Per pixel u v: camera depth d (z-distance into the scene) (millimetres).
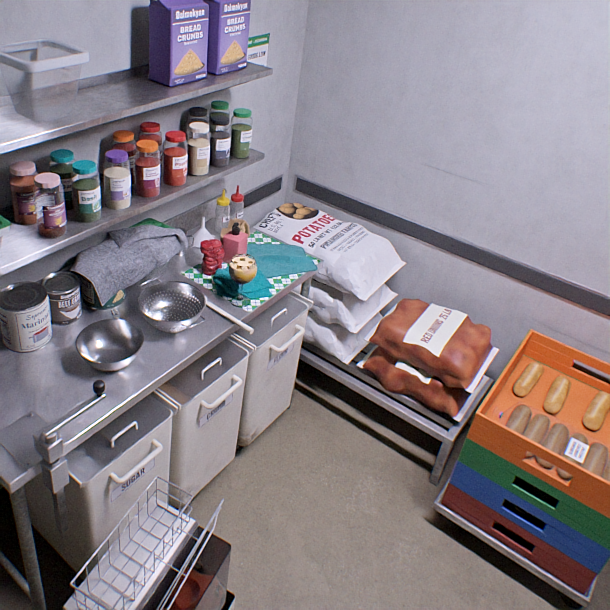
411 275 2984
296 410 3020
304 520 2499
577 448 2177
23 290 1978
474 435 2222
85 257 2153
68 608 1591
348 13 2703
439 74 2535
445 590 2283
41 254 1788
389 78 2687
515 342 2749
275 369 2586
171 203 2586
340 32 2761
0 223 1715
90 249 2203
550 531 2157
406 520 2528
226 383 2265
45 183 1748
